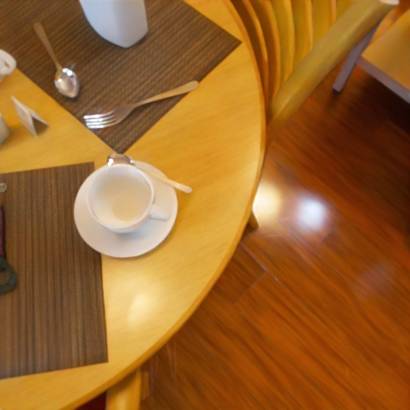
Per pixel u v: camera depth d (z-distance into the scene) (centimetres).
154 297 55.0
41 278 55.6
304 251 130.7
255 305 125.0
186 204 59.4
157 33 69.4
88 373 51.9
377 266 129.3
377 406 116.2
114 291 55.2
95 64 67.2
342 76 141.1
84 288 55.2
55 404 50.6
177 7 71.2
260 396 116.7
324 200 136.5
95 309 54.3
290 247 131.1
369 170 140.3
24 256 56.6
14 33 69.1
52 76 66.3
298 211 135.1
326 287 127.0
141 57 67.7
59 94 65.2
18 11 70.6
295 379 118.3
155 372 118.5
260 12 76.8
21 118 62.1
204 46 68.6
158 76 66.5
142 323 53.9
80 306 54.5
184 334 122.1
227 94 65.6
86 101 64.8
